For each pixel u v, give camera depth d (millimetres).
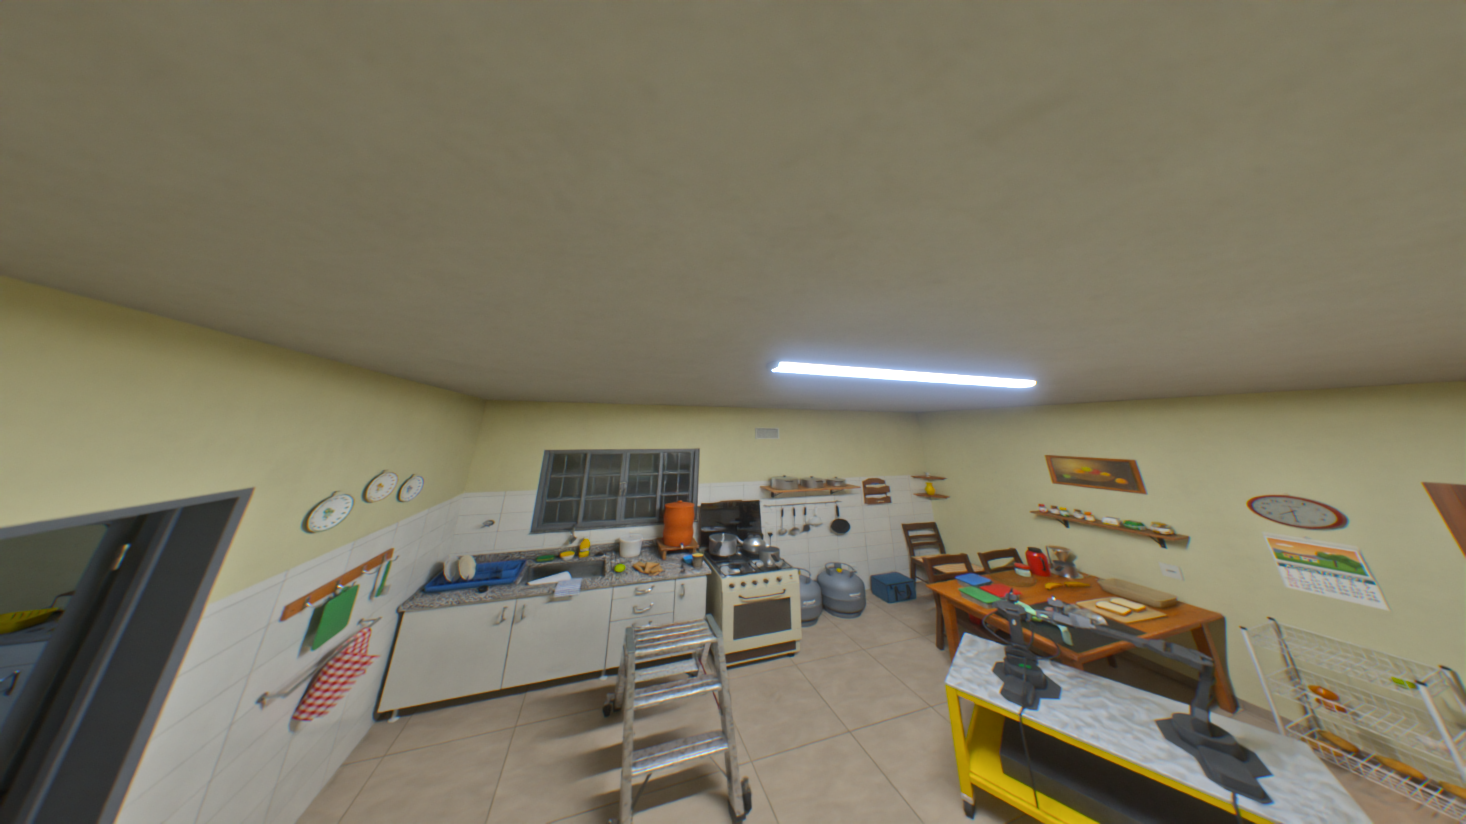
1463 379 1352
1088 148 271
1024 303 595
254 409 901
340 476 1227
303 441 1059
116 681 752
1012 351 943
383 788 1333
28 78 222
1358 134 257
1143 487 2151
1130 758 1063
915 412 3784
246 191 327
